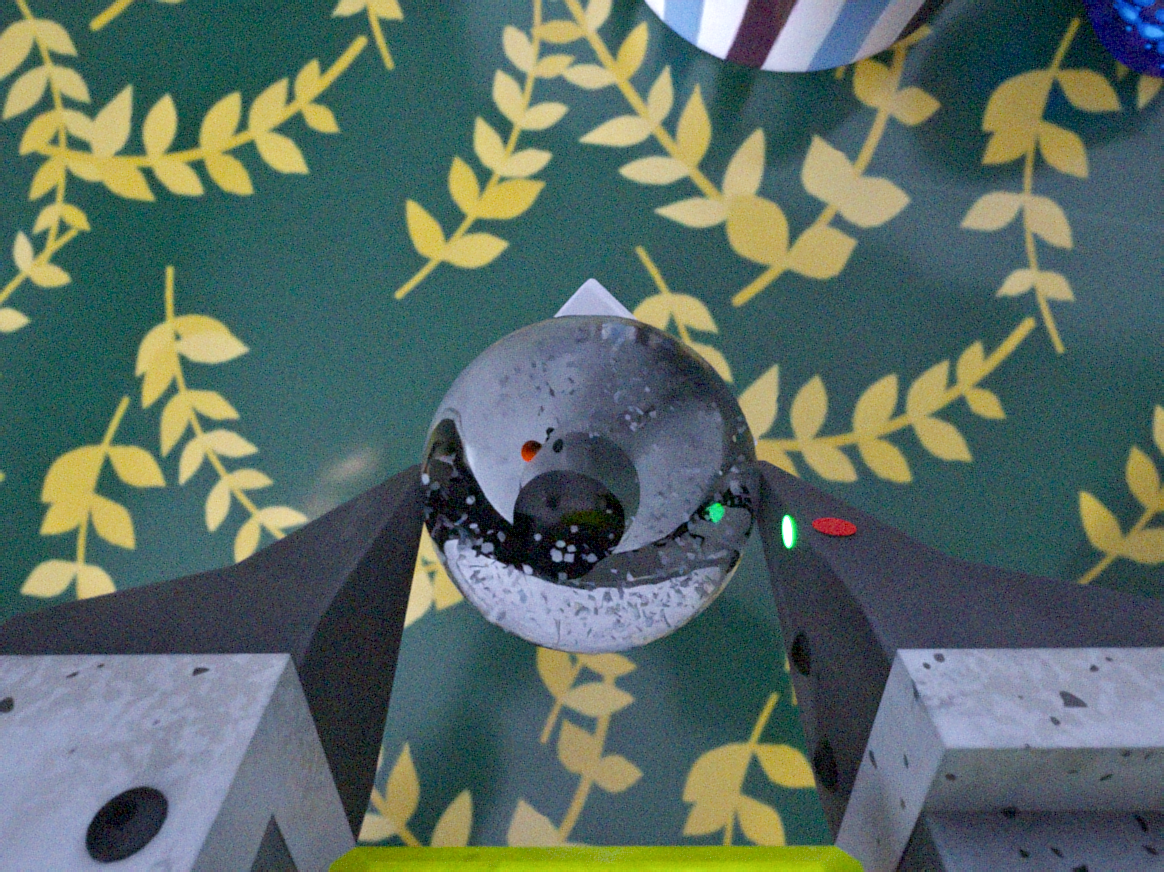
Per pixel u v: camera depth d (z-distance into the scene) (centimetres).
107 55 27.9
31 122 28.0
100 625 7.9
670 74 26.9
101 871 5.3
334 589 8.5
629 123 26.9
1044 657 6.9
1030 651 7.0
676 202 26.8
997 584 8.3
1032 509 26.1
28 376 27.9
